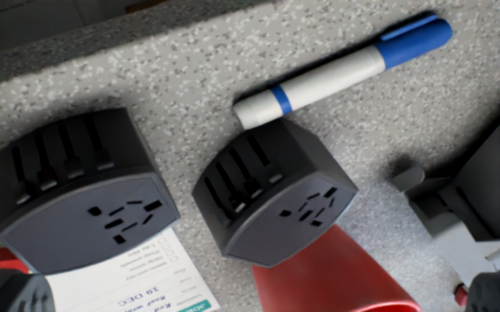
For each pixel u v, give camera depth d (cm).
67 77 30.6
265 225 35.8
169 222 32.5
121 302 45.7
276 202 34.6
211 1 32.6
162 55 31.8
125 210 30.6
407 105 41.8
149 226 32.1
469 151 48.6
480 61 41.3
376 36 36.2
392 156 45.3
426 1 35.7
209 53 32.8
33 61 30.5
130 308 46.7
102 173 29.1
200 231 43.3
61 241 30.5
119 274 43.2
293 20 33.2
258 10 31.9
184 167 38.2
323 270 42.1
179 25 31.3
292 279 42.6
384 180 47.1
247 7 31.8
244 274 49.3
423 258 58.8
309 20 33.6
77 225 30.1
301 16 33.2
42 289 9.5
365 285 40.9
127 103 33.1
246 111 34.8
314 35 34.5
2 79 29.7
